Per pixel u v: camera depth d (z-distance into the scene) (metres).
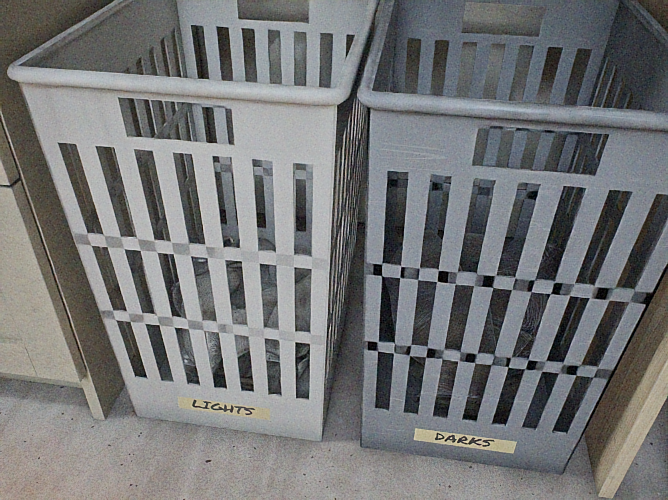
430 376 0.720
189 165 0.989
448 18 0.842
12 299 0.707
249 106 0.536
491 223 0.573
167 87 0.525
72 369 0.770
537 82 0.873
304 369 0.910
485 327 0.810
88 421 0.862
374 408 0.774
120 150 0.586
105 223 0.648
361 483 0.789
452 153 0.534
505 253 0.882
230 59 1.098
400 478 0.795
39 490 0.775
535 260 0.592
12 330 0.754
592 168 0.825
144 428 0.853
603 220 0.756
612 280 0.592
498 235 0.580
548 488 0.786
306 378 0.925
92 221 0.701
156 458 0.815
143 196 0.617
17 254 0.662
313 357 0.731
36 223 0.657
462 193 0.557
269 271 0.947
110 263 0.752
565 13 0.815
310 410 0.797
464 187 0.553
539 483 0.792
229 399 0.810
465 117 0.511
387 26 0.659
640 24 0.714
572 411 0.783
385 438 0.810
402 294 0.646
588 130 0.501
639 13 0.721
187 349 0.880
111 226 0.649
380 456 0.822
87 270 0.697
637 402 0.685
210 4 0.880
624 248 0.567
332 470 0.804
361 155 0.935
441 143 0.529
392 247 1.079
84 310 0.773
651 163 0.511
